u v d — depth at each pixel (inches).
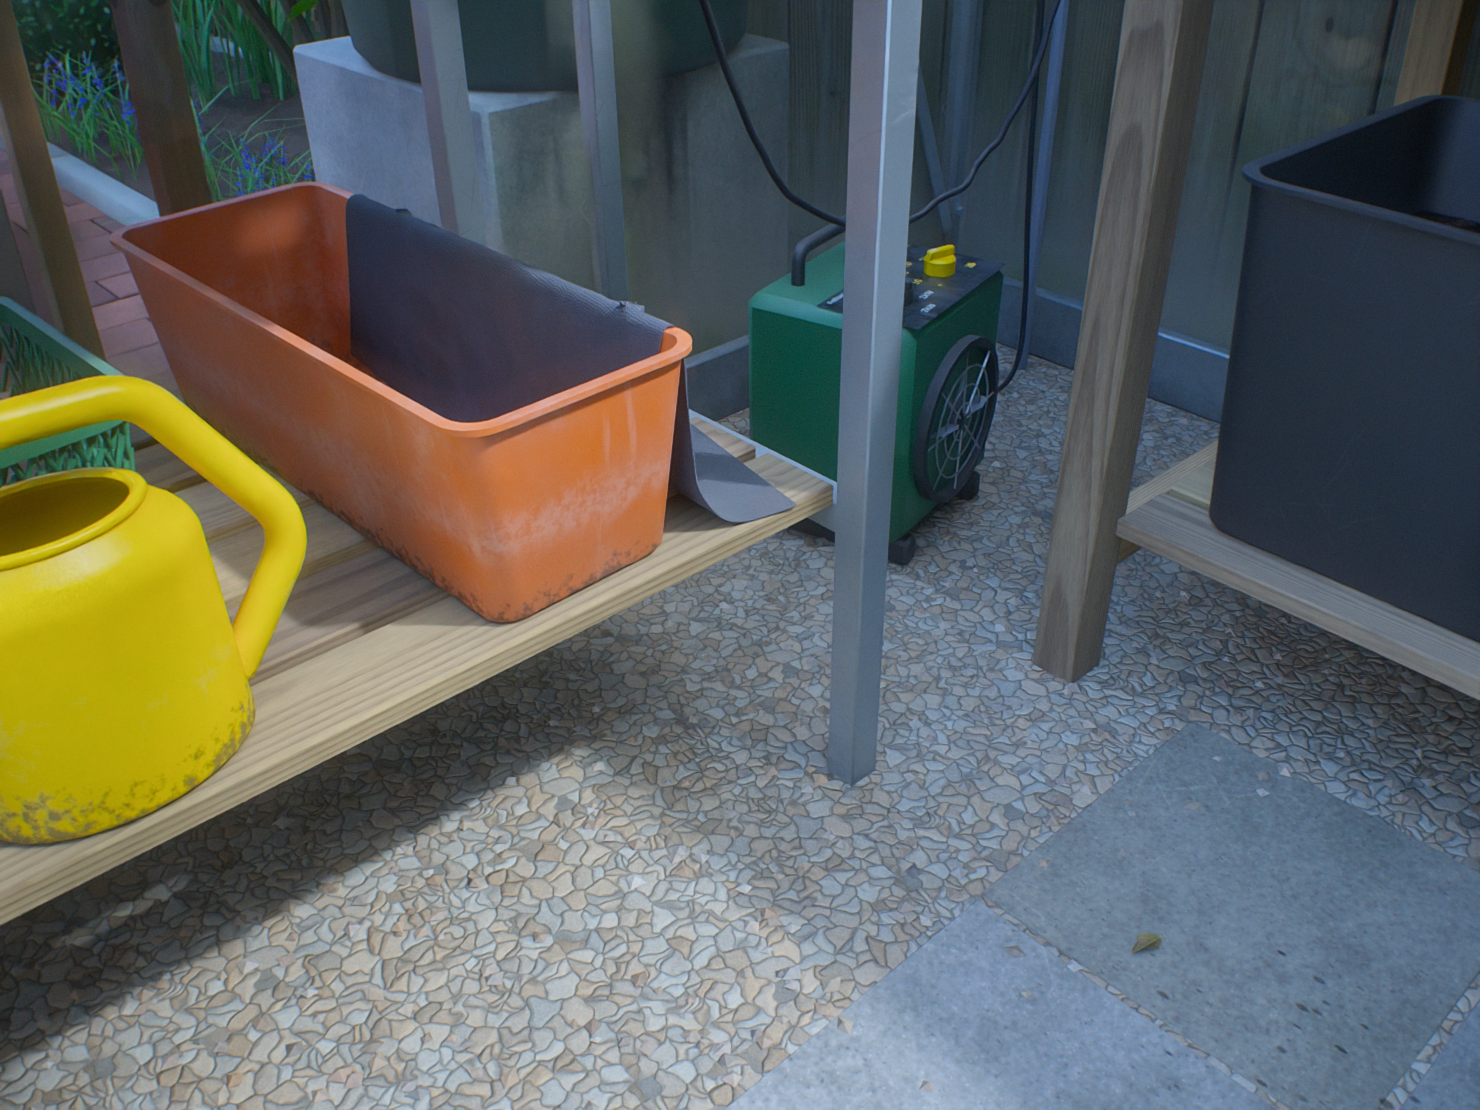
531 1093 33.88
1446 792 42.94
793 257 51.21
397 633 31.94
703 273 70.44
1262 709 46.53
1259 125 59.72
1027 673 48.28
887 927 38.36
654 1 58.69
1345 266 36.72
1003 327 72.30
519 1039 35.24
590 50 52.11
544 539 31.32
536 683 47.91
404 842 41.31
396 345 41.76
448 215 48.25
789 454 53.74
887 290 34.09
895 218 33.15
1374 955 37.32
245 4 88.06
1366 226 35.78
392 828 41.83
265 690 30.13
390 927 38.47
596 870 40.27
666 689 47.58
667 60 60.76
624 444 31.76
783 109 69.68
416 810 42.49
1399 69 54.22
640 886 39.72
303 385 33.19
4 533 26.31
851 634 40.12
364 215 40.47
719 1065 34.55
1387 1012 35.67
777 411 53.02
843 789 43.18
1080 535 44.62
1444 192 46.89
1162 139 36.96
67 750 24.95
